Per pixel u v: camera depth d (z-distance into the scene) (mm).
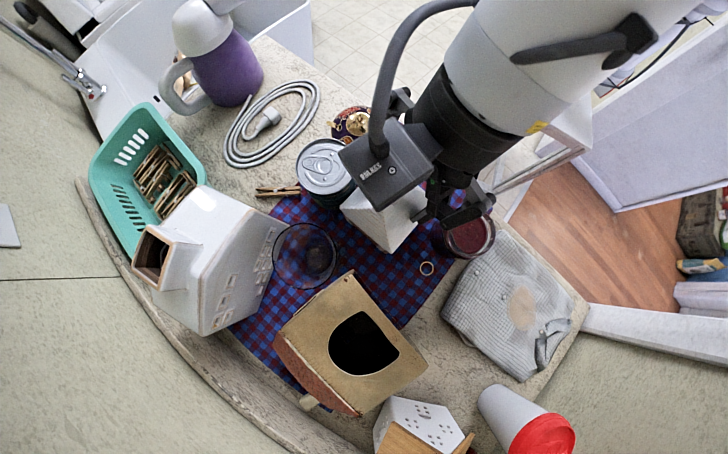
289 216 359
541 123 123
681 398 154
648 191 1140
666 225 1537
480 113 127
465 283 354
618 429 194
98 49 412
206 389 224
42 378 81
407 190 153
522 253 363
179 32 226
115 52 490
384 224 269
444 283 364
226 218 205
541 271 368
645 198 1189
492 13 93
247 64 333
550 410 311
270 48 416
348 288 262
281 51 417
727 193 1245
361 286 266
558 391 328
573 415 268
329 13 1542
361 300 261
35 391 72
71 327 130
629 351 265
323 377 240
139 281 251
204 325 185
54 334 110
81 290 167
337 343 320
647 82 657
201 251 178
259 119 385
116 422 107
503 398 287
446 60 132
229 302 224
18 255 115
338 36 1499
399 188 143
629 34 58
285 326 248
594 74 86
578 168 1482
